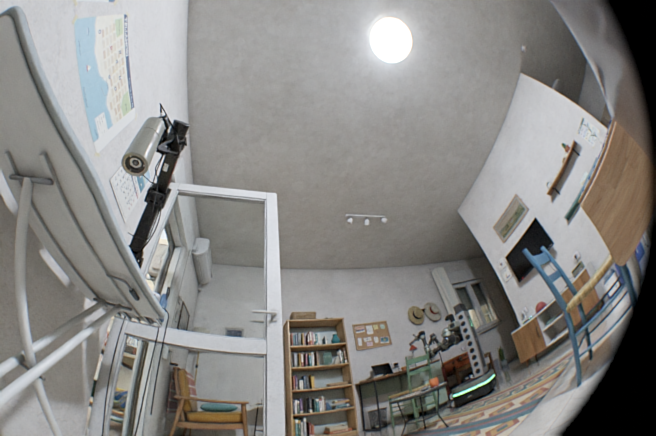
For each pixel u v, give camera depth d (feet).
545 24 3.605
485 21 4.793
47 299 1.795
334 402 6.624
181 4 4.969
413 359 6.001
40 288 1.715
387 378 7.421
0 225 1.252
